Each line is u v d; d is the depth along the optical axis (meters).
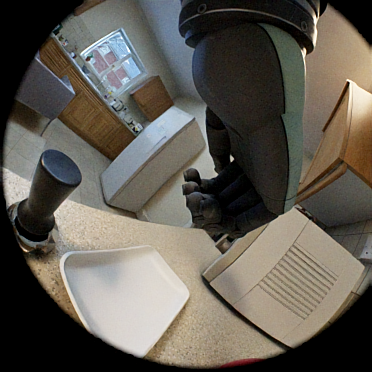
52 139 0.999
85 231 0.116
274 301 0.163
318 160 0.533
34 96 0.478
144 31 1.738
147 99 2.623
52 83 0.588
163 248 0.252
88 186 1.276
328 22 0.355
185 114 1.731
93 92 1.554
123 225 0.204
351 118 0.302
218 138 0.091
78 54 1.186
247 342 0.092
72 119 1.500
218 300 0.194
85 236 0.110
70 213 0.111
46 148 0.829
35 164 0.592
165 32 1.668
